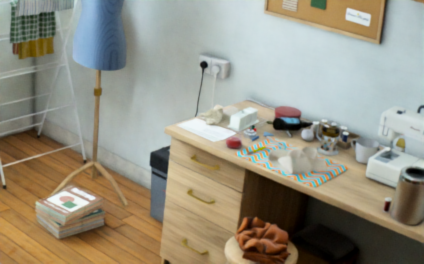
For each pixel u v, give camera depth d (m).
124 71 4.180
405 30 2.781
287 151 2.873
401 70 2.821
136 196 4.070
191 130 3.085
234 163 2.881
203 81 3.718
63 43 4.466
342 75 3.059
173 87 3.894
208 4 3.613
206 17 3.636
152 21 3.942
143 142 4.146
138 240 3.605
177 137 3.065
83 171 4.021
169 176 3.189
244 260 2.628
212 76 3.665
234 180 2.893
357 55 2.984
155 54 3.963
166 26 3.865
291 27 3.240
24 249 3.492
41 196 4.040
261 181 2.942
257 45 3.411
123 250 3.510
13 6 3.961
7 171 4.331
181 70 3.829
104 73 4.320
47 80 4.777
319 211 3.248
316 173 2.675
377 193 2.509
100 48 3.669
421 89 2.757
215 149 2.905
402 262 2.909
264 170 2.719
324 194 2.513
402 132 2.517
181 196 3.147
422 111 2.765
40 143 4.750
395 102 2.863
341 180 2.621
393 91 2.865
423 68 2.737
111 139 4.363
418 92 2.770
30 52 4.238
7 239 3.577
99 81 3.892
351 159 2.805
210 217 3.027
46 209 3.638
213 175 2.981
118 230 3.699
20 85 4.832
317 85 3.172
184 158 3.100
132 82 4.142
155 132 4.056
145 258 3.440
